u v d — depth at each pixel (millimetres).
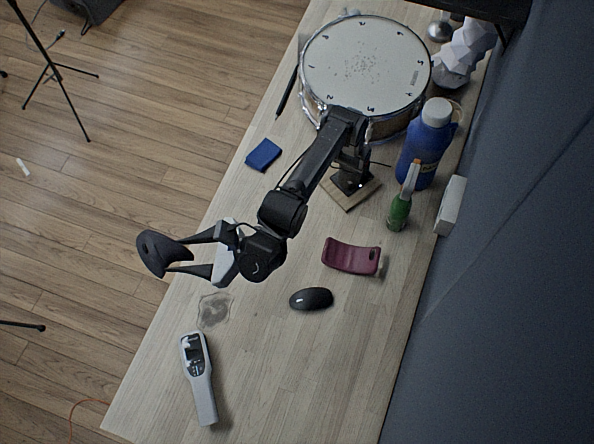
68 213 2477
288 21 2952
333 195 1447
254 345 1293
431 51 1668
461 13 1126
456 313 785
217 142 2626
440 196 1454
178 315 1328
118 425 1222
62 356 2199
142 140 2640
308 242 1404
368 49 1503
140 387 1257
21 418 2100
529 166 638
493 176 867
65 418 2097
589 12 600
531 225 541
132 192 2517
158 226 2440
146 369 1274
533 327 432
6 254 2396
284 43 2885
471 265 795
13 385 2154
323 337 1298
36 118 2708
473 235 867
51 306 2290
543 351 393
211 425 1218
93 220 2459
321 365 1270
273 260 878
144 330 2238
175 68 2827
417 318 1255
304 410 1228
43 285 2331
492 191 830
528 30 1034
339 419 1218
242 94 2748
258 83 2775
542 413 358
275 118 1561
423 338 1041
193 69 2822
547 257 456
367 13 1741
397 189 1465
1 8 3038
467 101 1585
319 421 1217
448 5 1120
